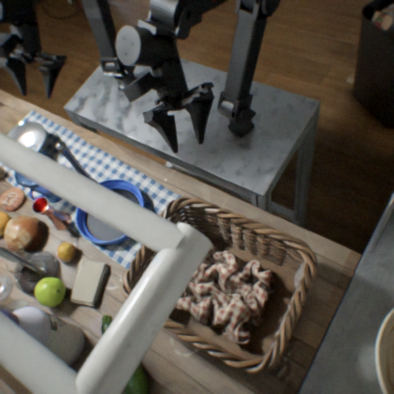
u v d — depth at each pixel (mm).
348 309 810
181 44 2603
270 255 855
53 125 1218
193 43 2584
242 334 788
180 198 849
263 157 1060
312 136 1203
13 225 999
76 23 2934
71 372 226
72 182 279
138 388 771
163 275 235
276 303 835
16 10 768
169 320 739
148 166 1078
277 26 2498
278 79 2300
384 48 1695
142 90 654
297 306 699
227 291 844
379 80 1838
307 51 2353
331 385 754
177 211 863
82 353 881
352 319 800
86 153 1139
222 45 2522
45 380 219
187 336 715
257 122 1117
